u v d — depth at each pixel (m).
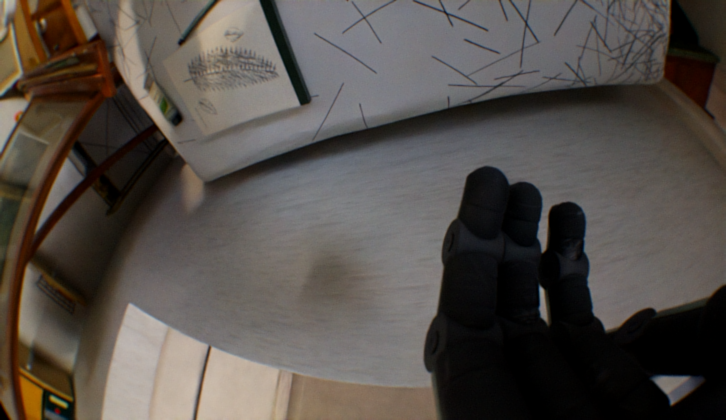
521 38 0.212
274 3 0.199
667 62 0.269
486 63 0.243
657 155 0.184
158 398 0.378
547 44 0.208
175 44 0.221
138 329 0.382
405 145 0.378
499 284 0.064
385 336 0.199
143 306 0.348
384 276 0.242
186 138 0.349
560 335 0.051
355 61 0.258
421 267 0.235
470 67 0.250
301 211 0.359
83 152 0.457
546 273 0.066
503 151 0.298
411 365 0.174
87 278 0.541
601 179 0.211
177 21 0.196
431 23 0.218
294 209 0.368
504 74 0.247
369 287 0.239
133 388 0.281
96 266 0.611
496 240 0.060
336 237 0.300
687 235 0.113
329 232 0.310
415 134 0.389
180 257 0.409
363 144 0.422
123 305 0.385
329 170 0.405
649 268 0.128
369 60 0.257
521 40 0.213
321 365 0.196
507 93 0.271
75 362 0.282
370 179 0.352
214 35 0.214
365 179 0.356
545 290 0.065
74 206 0.531
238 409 0.634
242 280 0.304
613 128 0.246
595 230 0.182
